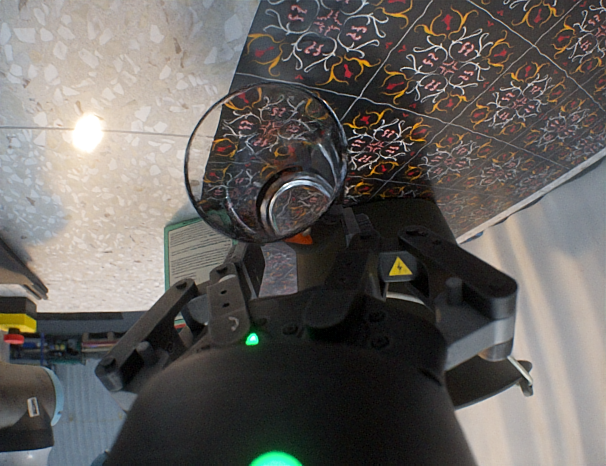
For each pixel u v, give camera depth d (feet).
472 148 1.052
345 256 0.372
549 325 1.552
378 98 0.770
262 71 0.637
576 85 0.792
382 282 0.447
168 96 0.643
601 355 1.273
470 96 0.804
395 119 0.855
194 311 0.443
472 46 0.645
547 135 1.040
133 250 1.299
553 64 0.709
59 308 1.900
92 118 0.635
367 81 0.713
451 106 0.834
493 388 0.896
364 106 0.790
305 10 0.524
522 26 0.594
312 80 0.685
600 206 1.379
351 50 0.625
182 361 0.171
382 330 0.275
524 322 1.706
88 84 0.554
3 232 0.938
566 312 1.504
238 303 0.336
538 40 0.632
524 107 0.873
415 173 1.148
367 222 0.525
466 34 0.612
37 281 1.353
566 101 0.862
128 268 1.470
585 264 1.400
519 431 1.653
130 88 0.596
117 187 0.887
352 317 0.279
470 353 0.275
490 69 0.716
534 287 1.666
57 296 1.669
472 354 0.277
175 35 0.517
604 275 1.315
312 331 0.264
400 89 0.751
